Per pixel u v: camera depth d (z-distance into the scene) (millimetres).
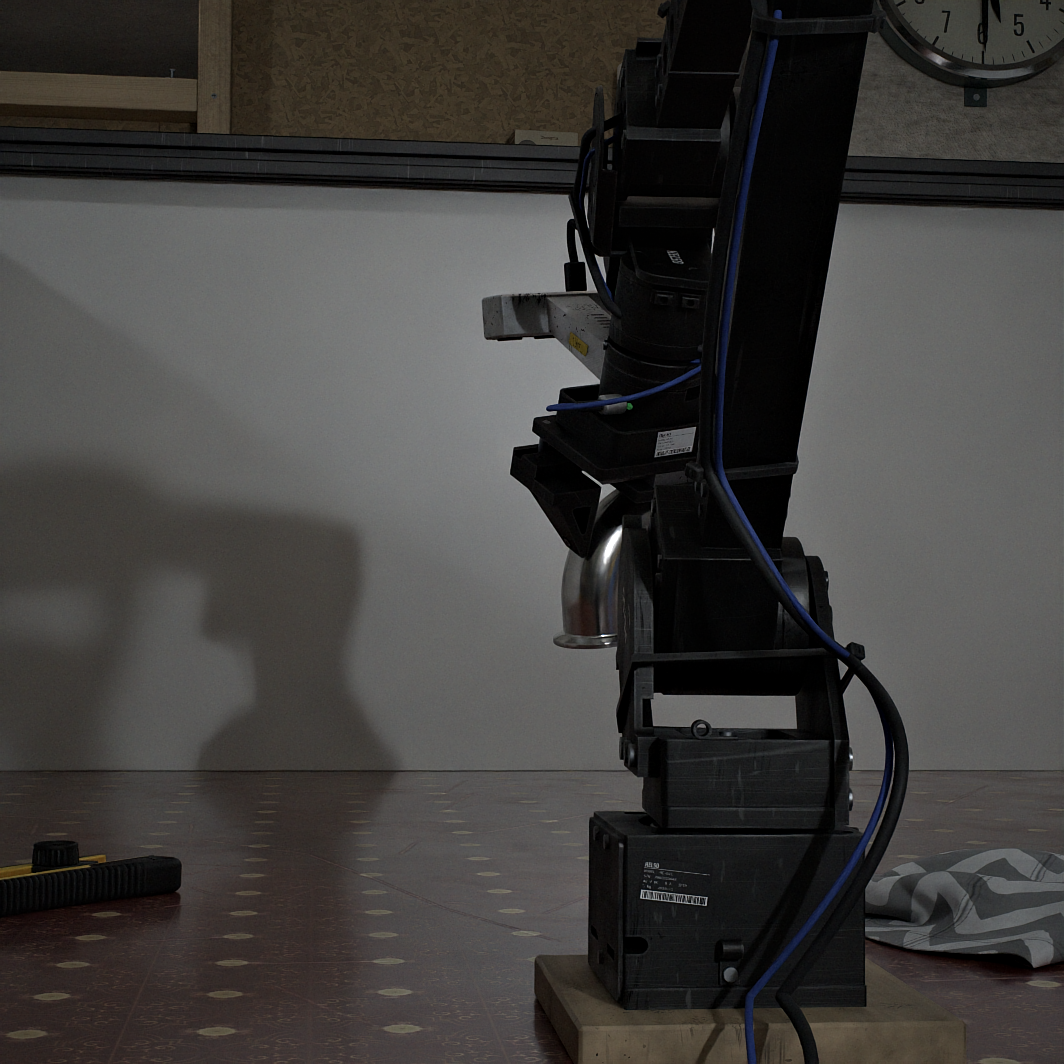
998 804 1710
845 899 701
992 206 2084
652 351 1044
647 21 2818
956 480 2068
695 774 763
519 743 2007
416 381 2010
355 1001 846
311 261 2002
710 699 2030
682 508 804
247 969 917
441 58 2778
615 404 1057
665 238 1078
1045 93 2400
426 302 2014
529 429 2020
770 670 810
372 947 978
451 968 924
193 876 1222
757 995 751
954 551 2065
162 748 1967
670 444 1066
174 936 1004
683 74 917
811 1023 726
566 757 2012
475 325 2018
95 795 1717
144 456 1976
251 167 1959
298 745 1982
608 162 2004
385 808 1631
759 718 2035
